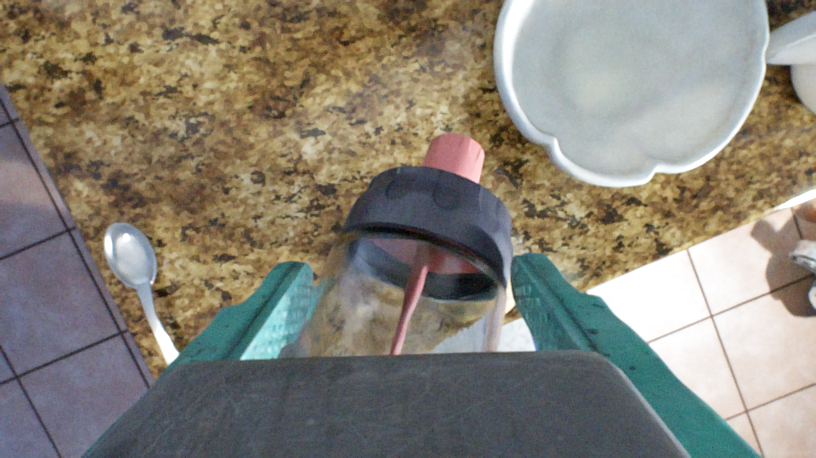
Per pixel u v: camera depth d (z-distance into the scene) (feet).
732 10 0.770
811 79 0.860
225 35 0.883
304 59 0.892
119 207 0.909
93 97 0.887
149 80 0.887
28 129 0.892
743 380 4.172
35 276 3.886
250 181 0.912
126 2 0.872
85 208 0.908
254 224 0.921
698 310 4.093
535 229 0.939
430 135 0.914
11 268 3.873
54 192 3.822
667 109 0.824
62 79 0.882
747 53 0.754
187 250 0.922
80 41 0.876
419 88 0.904
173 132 0.898
